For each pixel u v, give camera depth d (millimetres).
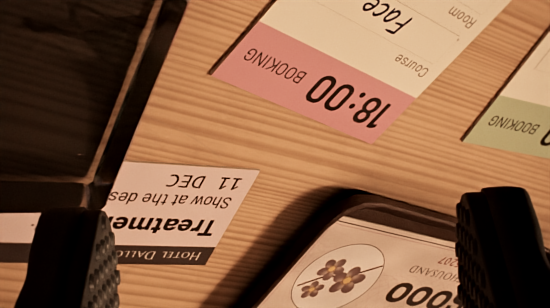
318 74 490
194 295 568
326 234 566
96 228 203
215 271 561
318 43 478
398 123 536
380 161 550
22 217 483
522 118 566
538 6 516
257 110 494
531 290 181
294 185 538
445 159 569
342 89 502
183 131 486
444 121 547
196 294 568
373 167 551
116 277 218
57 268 193
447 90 532
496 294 182
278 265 562
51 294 187
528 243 193
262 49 468
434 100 534
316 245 569
